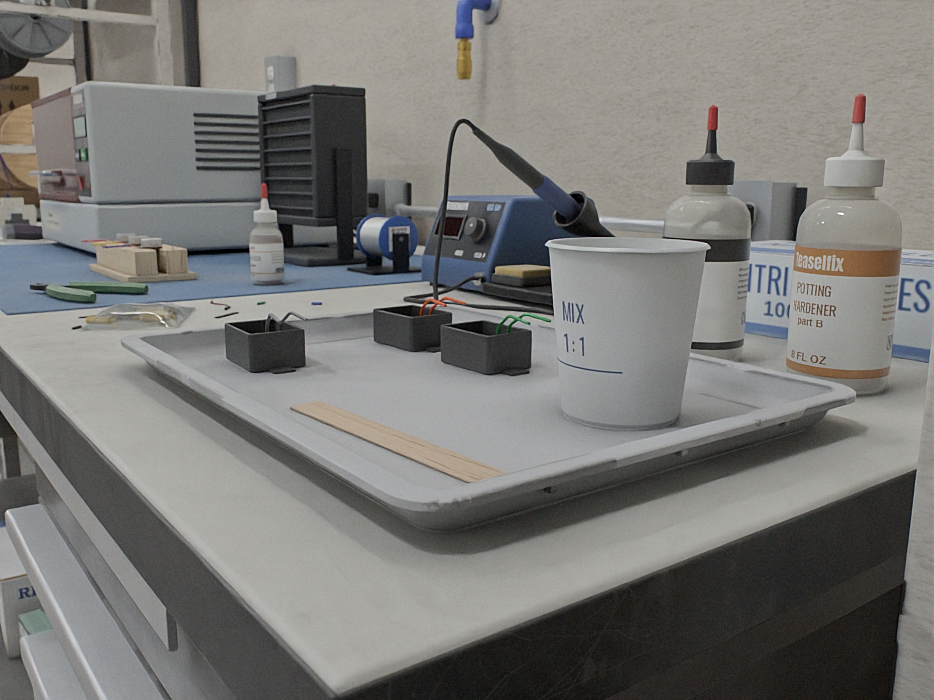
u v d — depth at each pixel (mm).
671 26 1094
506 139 1387
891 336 476
